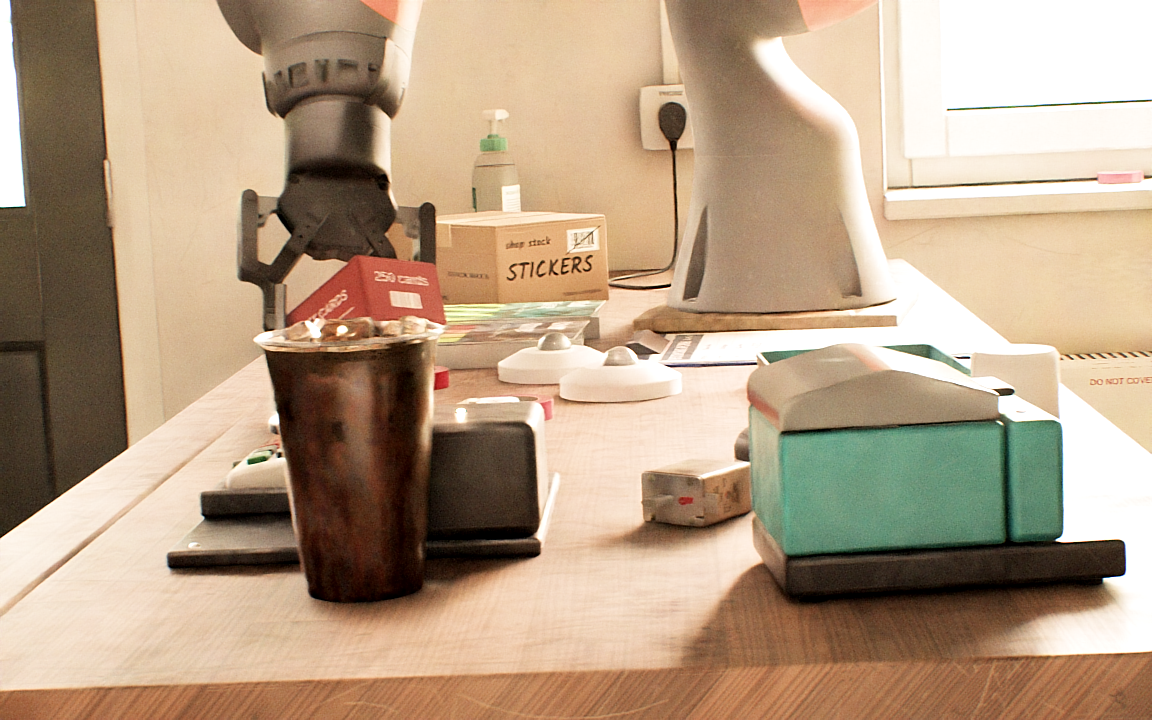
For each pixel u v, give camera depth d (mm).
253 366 2105
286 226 1528
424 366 1116
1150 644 973
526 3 2958
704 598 1096
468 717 978
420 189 2999
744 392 1787
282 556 1218
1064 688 964
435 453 1206
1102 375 2898
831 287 2212
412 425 1114
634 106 2971
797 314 2198
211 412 1815
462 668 987
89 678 1000
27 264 3052
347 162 1510
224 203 3013
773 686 970
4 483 3101
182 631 1079
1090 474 1371
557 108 2976
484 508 1209
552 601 1105
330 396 1096
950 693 967
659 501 1269
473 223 2503
